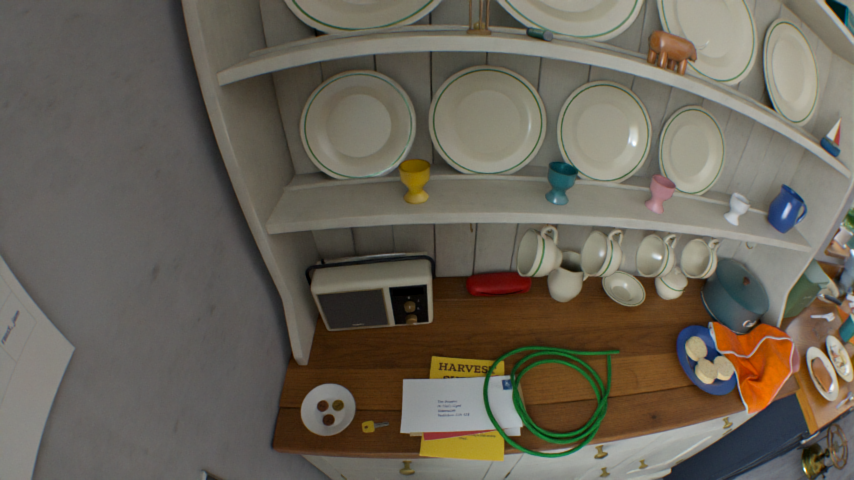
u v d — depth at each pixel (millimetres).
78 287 190
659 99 475
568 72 464
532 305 791
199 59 271
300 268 668
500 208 511
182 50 267
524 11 353
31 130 97
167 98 273
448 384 654
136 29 174
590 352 693
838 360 592
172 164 315
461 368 681
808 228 511
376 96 496
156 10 187
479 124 532
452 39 306
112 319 238
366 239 754
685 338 695
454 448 576
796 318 730
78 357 188
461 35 307
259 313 582
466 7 385
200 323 400
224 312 464
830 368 569
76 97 137
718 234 514
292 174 603
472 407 622
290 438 587
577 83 478
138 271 277
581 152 553
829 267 800
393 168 565
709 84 343
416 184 490
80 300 193
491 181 568
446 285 836
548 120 540
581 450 709
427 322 742
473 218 511
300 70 452
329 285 636
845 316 719
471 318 769
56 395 154
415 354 710
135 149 244
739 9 256
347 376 677
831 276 842
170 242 332
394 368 689
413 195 516
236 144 389
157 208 300
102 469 193
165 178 307
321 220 504
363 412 626
